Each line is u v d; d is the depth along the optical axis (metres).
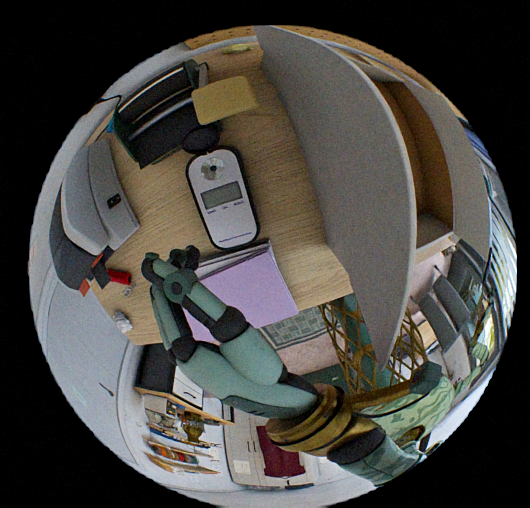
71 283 0.123
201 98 0.063
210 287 0.261
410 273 0.058
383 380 0.431
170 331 0.080
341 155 0.090
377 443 0.062
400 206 0.050
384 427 0.232
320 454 0.074
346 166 0.090
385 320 0.094
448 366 1.337
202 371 0.076
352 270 0.168
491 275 0.431
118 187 0.169
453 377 0.974
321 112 0.079
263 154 0.197
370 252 0.101
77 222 0.086
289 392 0.086
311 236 0.261
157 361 1.105
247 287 0.266
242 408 0.082
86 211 0.102
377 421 0.275
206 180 0.180
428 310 1.439
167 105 0.097
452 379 0.961
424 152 0.162
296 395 0.086
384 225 0.070
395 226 0.059
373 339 0.127
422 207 0.239
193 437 0.781
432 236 0.190
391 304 0.081
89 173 0.093
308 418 0.078
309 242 0.265
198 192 0.186
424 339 1.831
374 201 0.072
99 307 0.864
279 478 0.725
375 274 0.101
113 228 0.156
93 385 0.364
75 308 0.552
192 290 0.080
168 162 0.183
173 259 0.106
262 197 0.227
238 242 0.230
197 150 0.148
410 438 0.083
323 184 0.179
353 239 0.134
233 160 0.173
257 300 0.280
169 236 0.237
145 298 0.290
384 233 0.073
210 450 1.075
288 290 0.281
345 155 0.083
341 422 0.074
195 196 0.187
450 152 0.088
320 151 0.142
